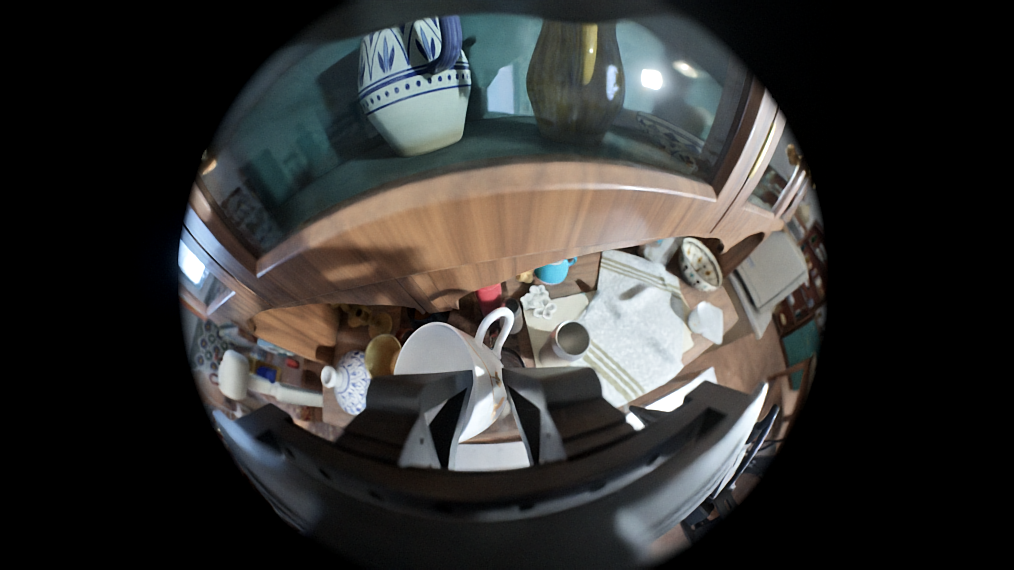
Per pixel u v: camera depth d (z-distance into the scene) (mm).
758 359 713
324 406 308
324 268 64
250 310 67
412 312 451
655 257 471
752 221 84
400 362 132
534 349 409
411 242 66
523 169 55
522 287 507
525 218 67
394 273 79
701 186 61
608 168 57
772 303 238
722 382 797
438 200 55
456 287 139
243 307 61
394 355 401
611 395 329
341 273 70
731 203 65
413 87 78
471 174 54
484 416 91
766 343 746
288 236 51
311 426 778
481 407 88
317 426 797
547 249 85
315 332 349
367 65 52
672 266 518
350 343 426
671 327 393
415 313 460
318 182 184
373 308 490
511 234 73
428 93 87
